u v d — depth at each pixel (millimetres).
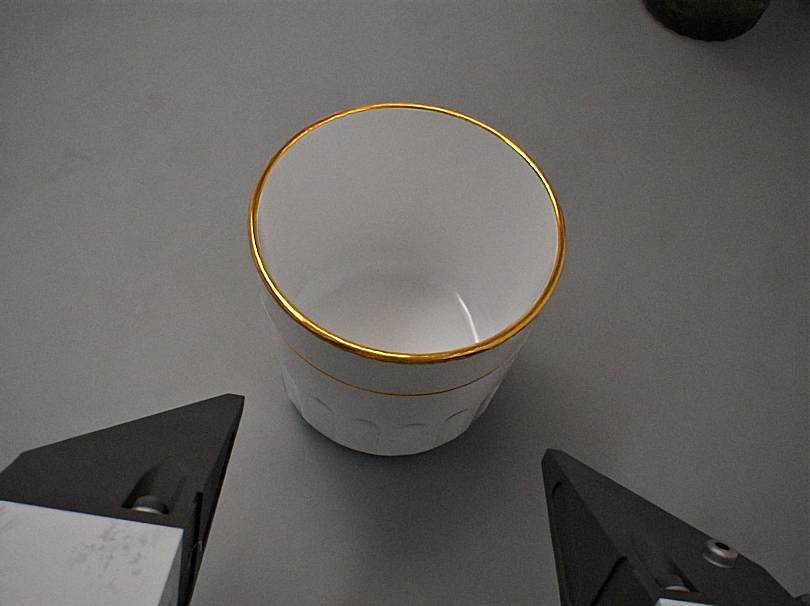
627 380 268
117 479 116
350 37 350
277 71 333
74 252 274
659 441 257
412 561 228
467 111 332
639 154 328
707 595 120
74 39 332
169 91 321
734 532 242
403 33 355
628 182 319
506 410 257
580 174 318
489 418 255
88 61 326
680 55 367
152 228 282
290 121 318
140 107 314
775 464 256
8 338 253
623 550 130
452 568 228
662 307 286
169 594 102
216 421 149
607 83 351
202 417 150
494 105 335
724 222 312
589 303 284
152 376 251
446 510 237
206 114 316
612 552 132
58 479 112
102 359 252
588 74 353
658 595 117
